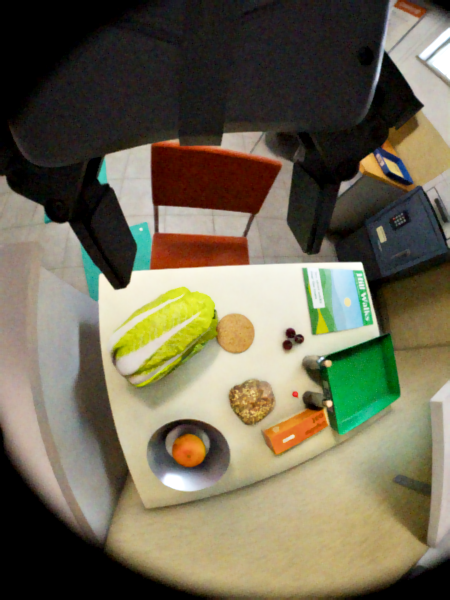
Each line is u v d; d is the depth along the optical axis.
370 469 0.384
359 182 1.181
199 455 0.337
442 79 0.896
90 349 0.448
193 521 0.268
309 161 0.082
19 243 0.213
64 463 0.182
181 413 0.406
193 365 0.453
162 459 0.330
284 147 1.954
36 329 0.225
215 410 0.441
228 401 0.461
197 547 0.196
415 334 1.518
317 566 0.151
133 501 0.299
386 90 0.055
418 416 0.555
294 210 0.105
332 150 0.066
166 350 0.338
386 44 1.146
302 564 0.160
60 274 0.854
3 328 0.172
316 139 0.061
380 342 0.720
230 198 0.687
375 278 1.448
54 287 0.301
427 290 1.414
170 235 0.783
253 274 0.586
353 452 0.482
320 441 0.524
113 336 0.312
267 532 0.243
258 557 0.181
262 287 0.587
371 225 1.407
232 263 0.869
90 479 0.232
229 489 0.383
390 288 1.731
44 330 0.250
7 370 0.159
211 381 0.459
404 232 1.179
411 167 1.386
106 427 0.412
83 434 0.286
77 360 0.361
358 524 0.226
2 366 0.155
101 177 0.480
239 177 0.613
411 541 0.149
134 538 0.183
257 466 0.433
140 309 0.357
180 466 0.350
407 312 1.585
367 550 0.162
